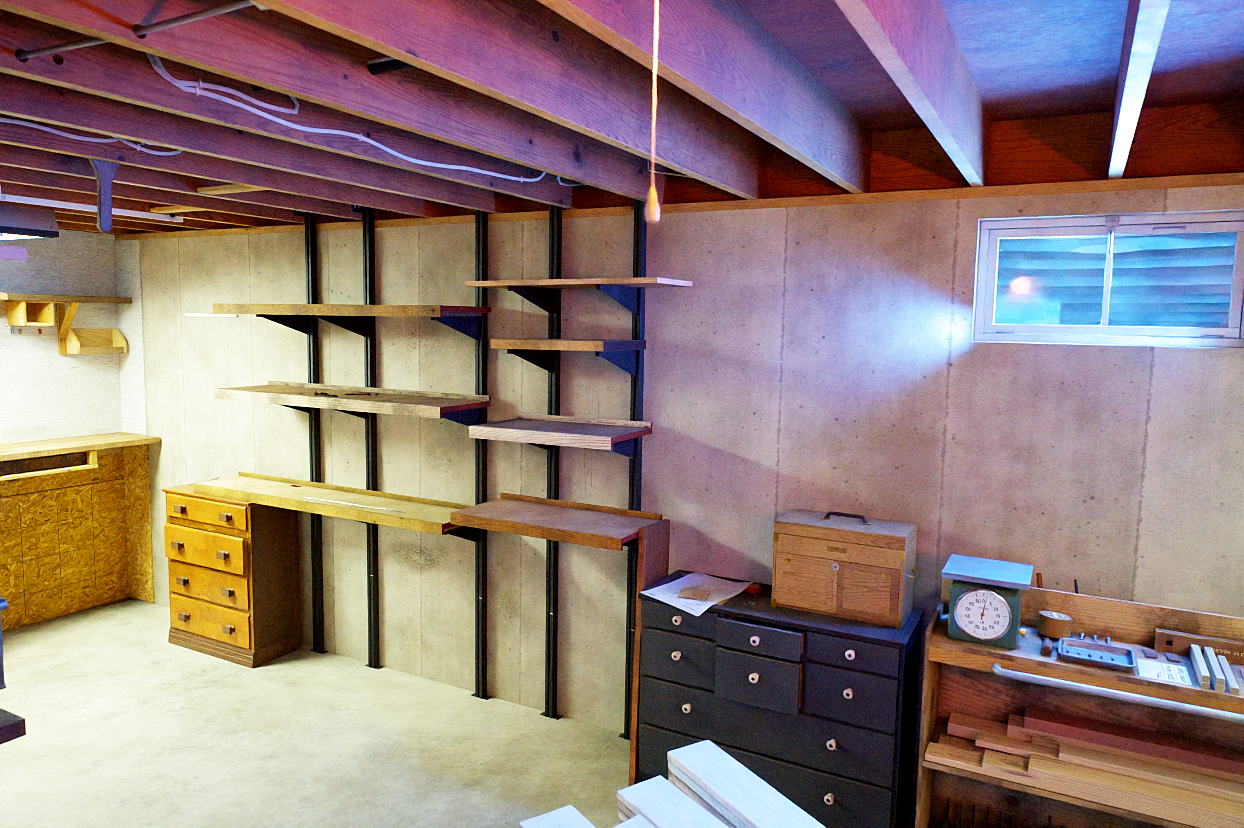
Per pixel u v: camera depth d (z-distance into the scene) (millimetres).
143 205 4029
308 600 4649
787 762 2998
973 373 2944
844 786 2891
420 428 4164
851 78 2464
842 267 3128
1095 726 2574
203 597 4514
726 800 2252
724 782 2340
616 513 3601
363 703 3993
